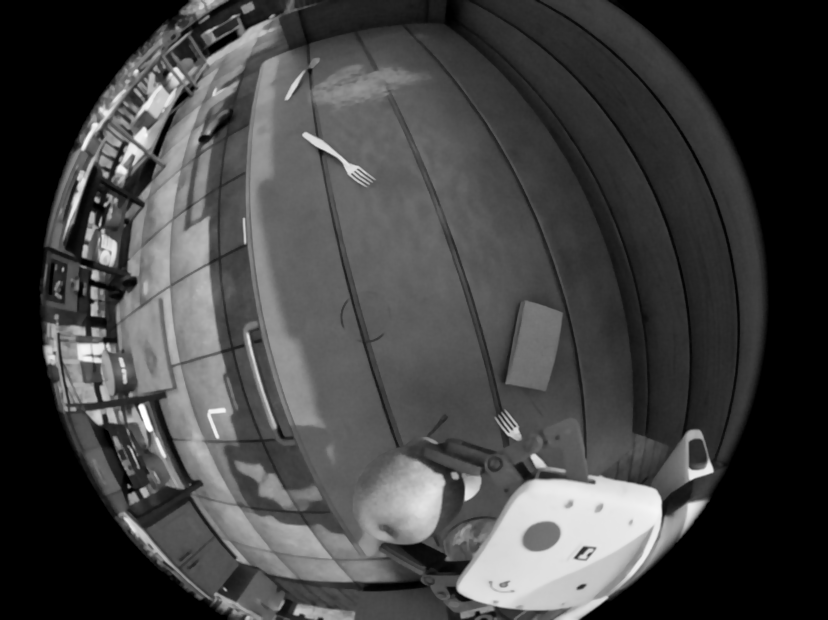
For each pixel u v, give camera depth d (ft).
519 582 0.180
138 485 1.272
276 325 1.176
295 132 1.310
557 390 1.130
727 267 0.382
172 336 3.212
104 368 2.159
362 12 1.333
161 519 1.320
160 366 3.013
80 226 1.173
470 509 1.054
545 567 0.177
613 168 1.134
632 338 1.381
